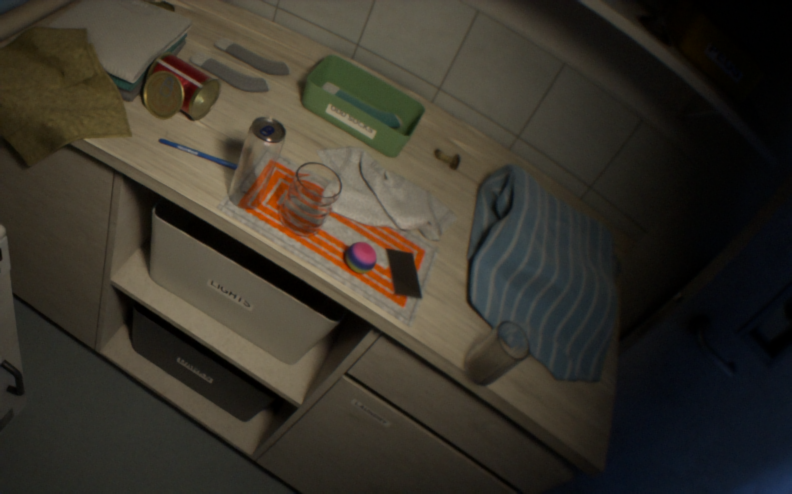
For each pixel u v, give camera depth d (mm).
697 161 636
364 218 901
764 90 441
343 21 1055
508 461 813
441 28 914
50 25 1112
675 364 736
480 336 787
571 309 743
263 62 1152
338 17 1057
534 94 851
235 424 1516
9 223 1477
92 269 1355
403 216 888
